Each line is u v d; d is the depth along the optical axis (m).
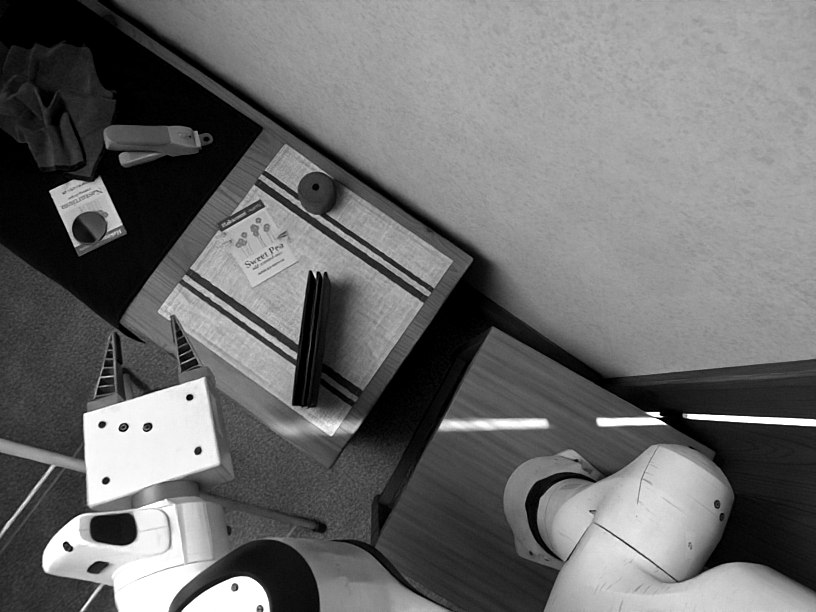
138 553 0.428
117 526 0.429
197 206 0.994
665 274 0.750
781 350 0.736
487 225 0.979
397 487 1.289
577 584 0.600
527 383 0.990
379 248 0.992
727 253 0.628
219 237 0.978
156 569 0.430
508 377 0.991
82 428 1.420
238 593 0.383
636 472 0.634
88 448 0.501
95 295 0.965
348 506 1.408
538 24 0.508
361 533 1.399
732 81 0.436
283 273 0.980
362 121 0.925
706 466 0.609
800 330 0.670
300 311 0.971
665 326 0.889
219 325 0.965
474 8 0.540
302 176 1.008
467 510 0.955
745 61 0.415
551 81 0.562
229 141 1.014
